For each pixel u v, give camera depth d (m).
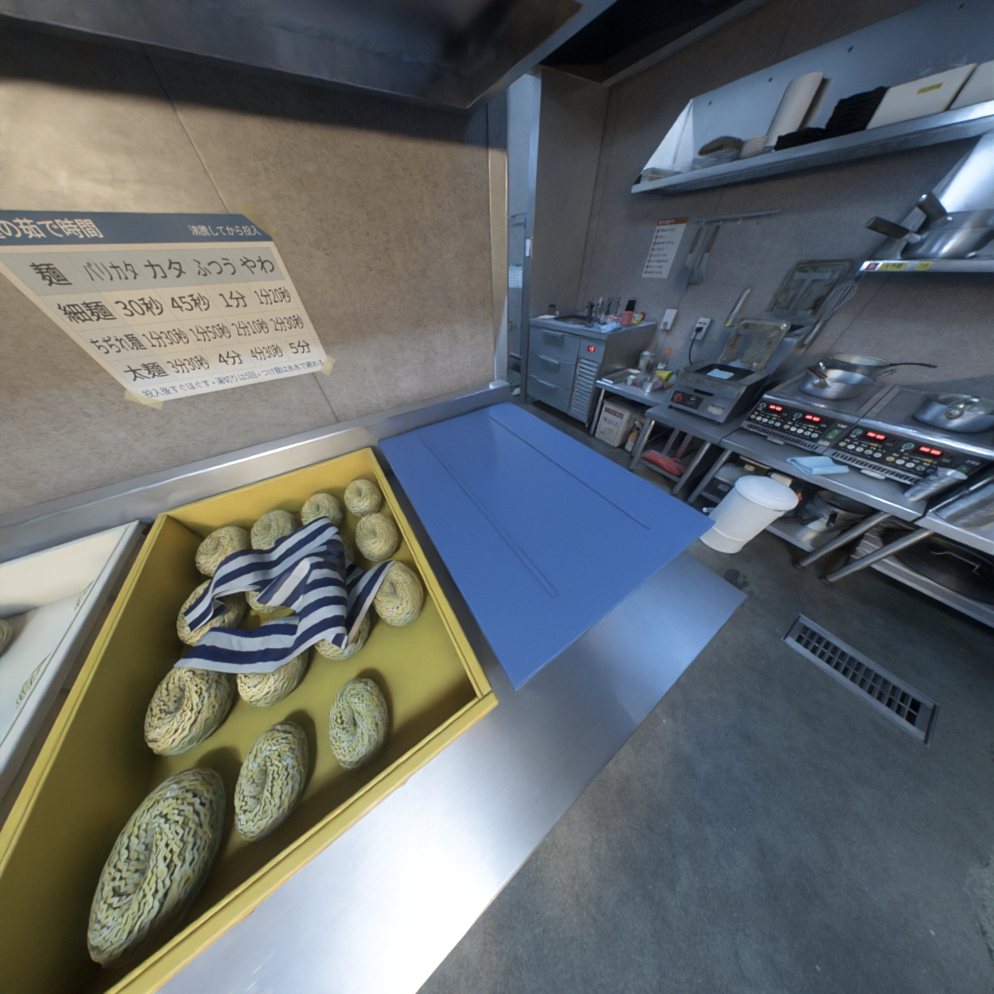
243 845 0.240
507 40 0.329
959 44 0.872
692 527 0.375
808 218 1.243
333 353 0.502
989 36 0.836
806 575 1.253
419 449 0.561
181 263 0.352
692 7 1.273
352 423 0.571
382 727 0.279
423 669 0.338
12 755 0.228
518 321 3.203
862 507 1.206
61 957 0.187
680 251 1.678
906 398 1.121
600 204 1.949
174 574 0.407
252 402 0.479
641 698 0.317
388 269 0.474
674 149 1.500
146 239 0.328
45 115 0.261
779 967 0.577
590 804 0.759
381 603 0.365
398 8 0.281
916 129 0.836
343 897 0.225
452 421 0.652
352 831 0.251
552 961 0.592
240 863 0.233
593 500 0.424
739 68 1.235
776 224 1.326
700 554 1.362
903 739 0.832
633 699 0.316
